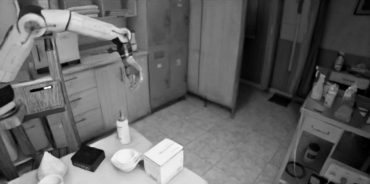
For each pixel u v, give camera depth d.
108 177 0.699
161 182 0.663
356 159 1.747
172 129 2.313
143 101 2.358
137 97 2.270
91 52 2.118
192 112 2.685
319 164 1.499
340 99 1.245
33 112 0.886
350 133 2.185
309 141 2.067
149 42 2.158
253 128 2.339
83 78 1.709
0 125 0.695
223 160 1.842
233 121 2.486
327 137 1.036
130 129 0.996
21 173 1.532
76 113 1.765
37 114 0.903
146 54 2.128
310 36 1.911
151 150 0.688
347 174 0.984
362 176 0.944
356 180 0.958
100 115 1.978
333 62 2.337
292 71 2.929
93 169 0.710
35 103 0.881
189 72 2.847
